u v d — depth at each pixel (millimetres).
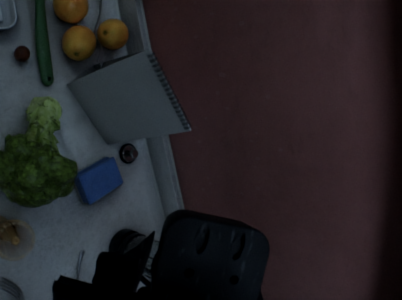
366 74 334
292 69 397
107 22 473
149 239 229
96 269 169
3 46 366
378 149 355
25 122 406
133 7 520
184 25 485
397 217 363
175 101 409
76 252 486
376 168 365
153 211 658
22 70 396
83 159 501
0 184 314
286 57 396
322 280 484
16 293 370
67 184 363
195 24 470
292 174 456
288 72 402
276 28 389
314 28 355
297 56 385
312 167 430
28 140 330
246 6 403
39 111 379
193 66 505
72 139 481
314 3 342
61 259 459
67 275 467
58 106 409
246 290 106
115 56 552
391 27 293
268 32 398
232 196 554
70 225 477
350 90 355
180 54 513
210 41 465
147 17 530
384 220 378
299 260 503
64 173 329
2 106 373
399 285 387
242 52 437
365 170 376
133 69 393
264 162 483
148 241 225
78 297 154
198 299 103
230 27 433
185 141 581
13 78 385
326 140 401
